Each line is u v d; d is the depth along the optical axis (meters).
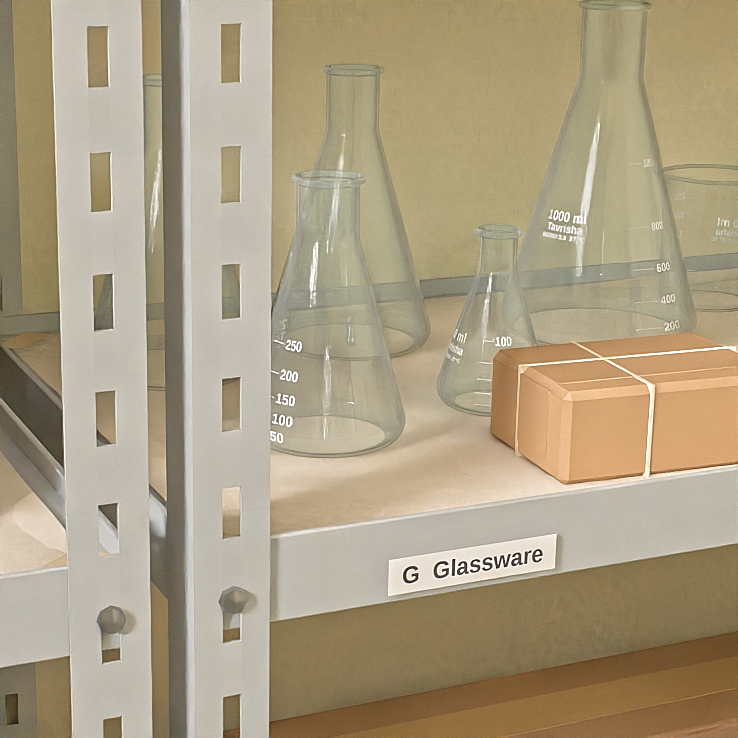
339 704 1.370
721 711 1.328
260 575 0.790
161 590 0.831
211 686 0.795
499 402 0.956
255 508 0.780
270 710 1.345
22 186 1.158
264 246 0.749
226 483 0.771
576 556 0.866
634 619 1.473
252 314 0.755
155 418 0.992
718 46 1.360
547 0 1.287
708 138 1.378
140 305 0.733
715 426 0.918
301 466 0.918
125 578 0.762
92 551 0.752
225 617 0.791
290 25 1.208
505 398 0.947
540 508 0.849
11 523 0.830
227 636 1.312
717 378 0.915
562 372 0.917
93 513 0.748
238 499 0.869
